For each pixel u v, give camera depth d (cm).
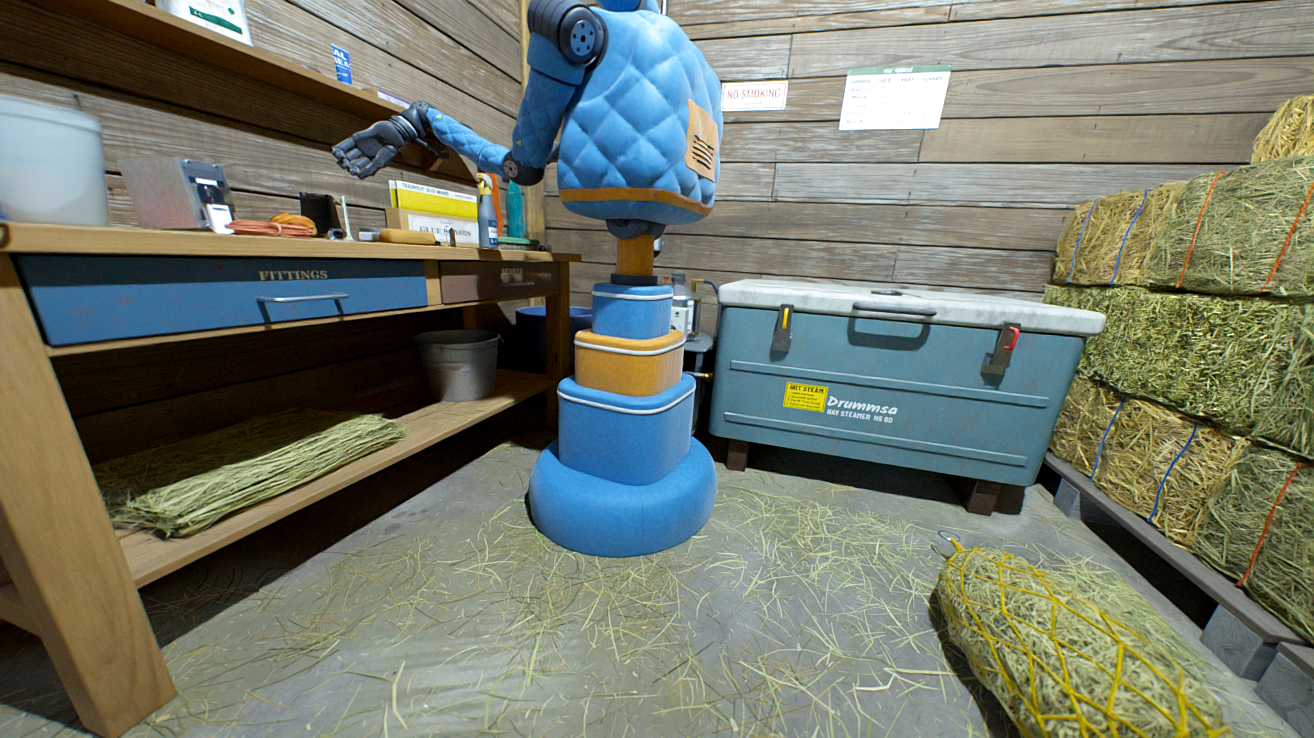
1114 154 160.7
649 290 103.2
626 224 101.4
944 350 119.8
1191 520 101.5
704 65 91.5
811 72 179.6
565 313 165.5
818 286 147.5
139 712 63.2
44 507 52.1
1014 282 180.1
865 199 187.0
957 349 118.9
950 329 118.0
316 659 74.6
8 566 53.5
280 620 81.7
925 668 79.8
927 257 186.2
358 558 98.7
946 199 178.7
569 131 86.6
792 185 193.0
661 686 73.5
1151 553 118.4
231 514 78.2
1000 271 180.4
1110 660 60.3
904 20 166.8
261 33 105.8
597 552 103.3
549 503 106.5
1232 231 99.4
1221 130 151.3
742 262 207.9
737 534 115.8
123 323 56.0
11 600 59.3
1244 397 91.8
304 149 118.4
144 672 63.1
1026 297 180.4
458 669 74.3
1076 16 153.5
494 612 86.3
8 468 49.2
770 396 137.1
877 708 72.0
